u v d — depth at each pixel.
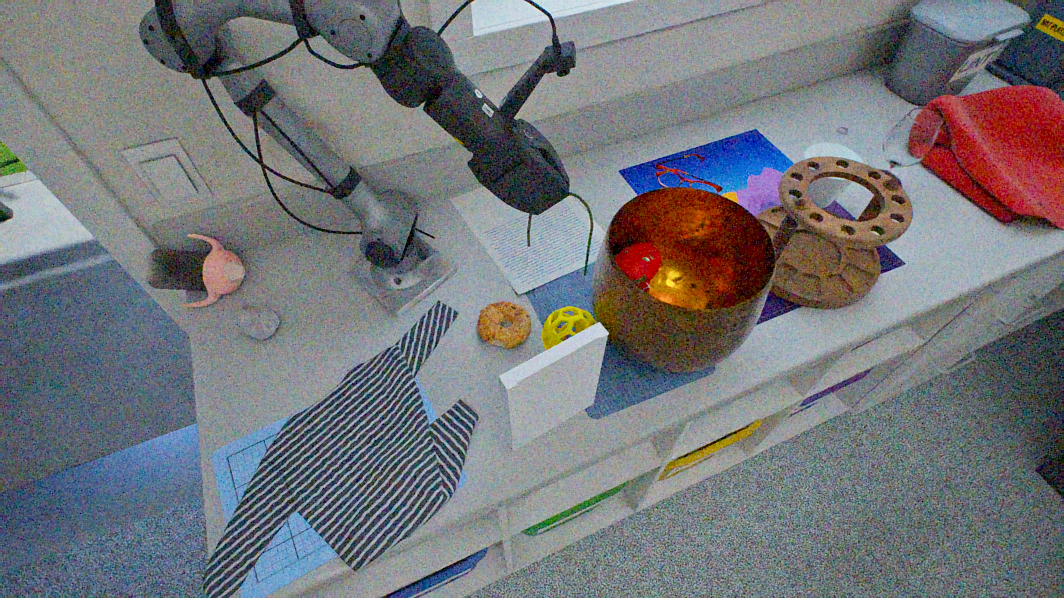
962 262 0.981
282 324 0.899
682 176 1.115
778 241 0.906
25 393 1.812
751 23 1.112
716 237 0.862
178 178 0.846
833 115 1.238
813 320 0.906
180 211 0.905
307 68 0.816
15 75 0.679
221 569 0.679
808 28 1.191
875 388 1.546
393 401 0.808
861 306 0.924
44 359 1.887
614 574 1.493
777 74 1.231
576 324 0.870
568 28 0.925
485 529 1.081
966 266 0.976
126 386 1.827
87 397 1.803
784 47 1.204
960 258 0.987
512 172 0.696
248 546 0.694
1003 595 1.471
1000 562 1.518
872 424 1.754
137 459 1.676
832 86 1.305
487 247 0.999
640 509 1.485
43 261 2.146
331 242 1.006
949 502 1.612
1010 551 1.535
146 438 1.720
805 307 0.922
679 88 1.137
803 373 1.222
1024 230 1.028
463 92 0.636
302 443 0.773
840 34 1.248
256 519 0.713
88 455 1.688
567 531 1.448
